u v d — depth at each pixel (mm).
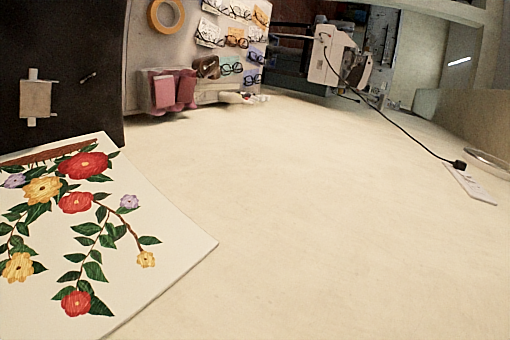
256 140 496
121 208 177
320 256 187
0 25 111
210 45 641
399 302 129
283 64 2046
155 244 156
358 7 4507
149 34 447
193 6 530
